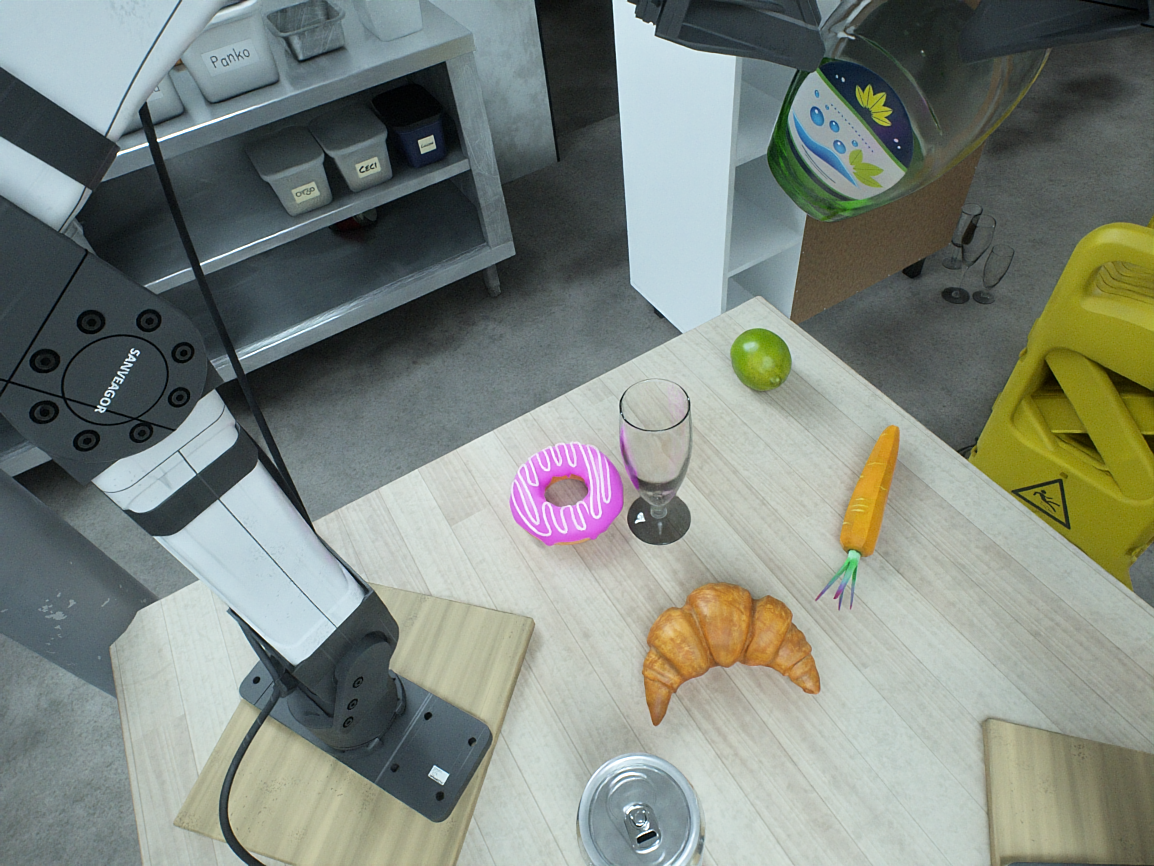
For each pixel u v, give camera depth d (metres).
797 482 0.653
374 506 0.684
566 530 0.609
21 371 0.219
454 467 0.705
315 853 0.489
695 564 0.611
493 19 2.191
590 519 0.614
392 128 1.695
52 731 1.453
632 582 0.607
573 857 0.483
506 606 0.604
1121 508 1.100
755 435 0.692
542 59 2.354
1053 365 1.074
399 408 1.926
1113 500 1.104
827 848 0.471
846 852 0.469
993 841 0.457
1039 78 2.663
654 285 1.876
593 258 2.252
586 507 0.618
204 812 0.513
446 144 1.854
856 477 0.650
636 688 0.550
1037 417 1.156
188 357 0.260
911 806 0.481
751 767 0.506
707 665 0.527
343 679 0.436
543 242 2.332
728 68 1.234
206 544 0.330
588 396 0.746
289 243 2.121
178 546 0.321
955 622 0.557
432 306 2.183
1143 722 0.499
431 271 1.964
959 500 0.624
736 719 0.528
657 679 0.524
